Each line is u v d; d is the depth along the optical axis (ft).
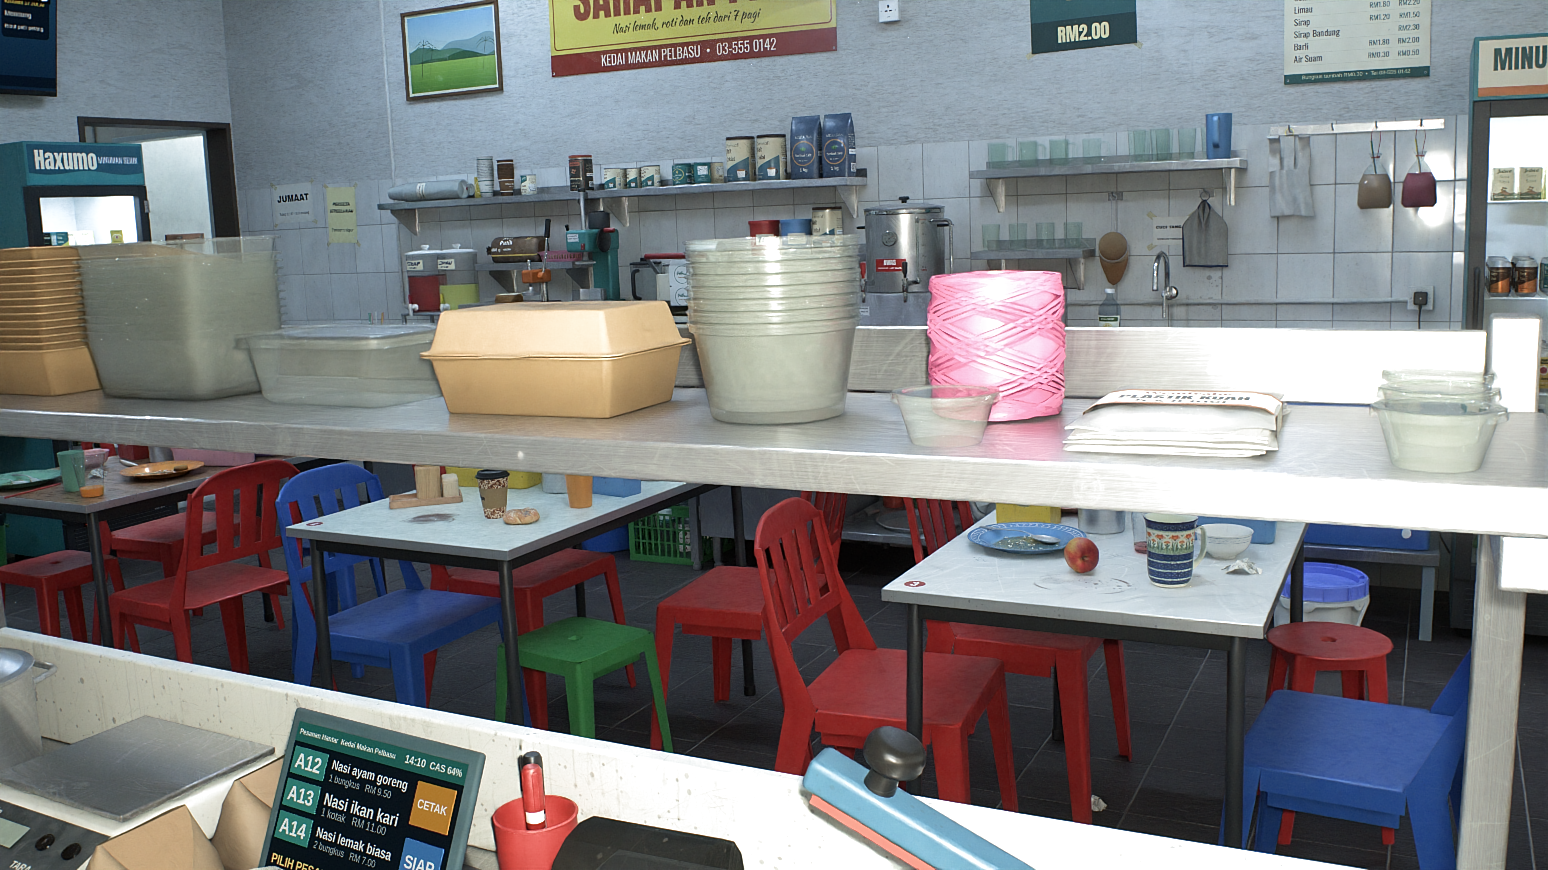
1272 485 2.138
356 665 14.236
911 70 17.800
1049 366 2.753
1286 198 15.754
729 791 3.731
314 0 22.460
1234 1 15.783
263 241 23.939
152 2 22.185
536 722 12.381
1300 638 9.892
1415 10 14.873
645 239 20.166
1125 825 10.142
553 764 4.017
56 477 13.305
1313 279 15.895
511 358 3.050
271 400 3.635
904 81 17.871
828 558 10.143
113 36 21.547
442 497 11.261
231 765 4.353
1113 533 9.344
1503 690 2.750
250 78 23.448
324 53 22.542
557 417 3.086
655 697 10.753
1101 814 10.349
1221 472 2.175
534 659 10.295
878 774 2.935
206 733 4.644
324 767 3.941
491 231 21.492
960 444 2.519
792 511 9.735
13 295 3.932
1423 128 15.046
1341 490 2.089
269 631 16.048
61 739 5.221
